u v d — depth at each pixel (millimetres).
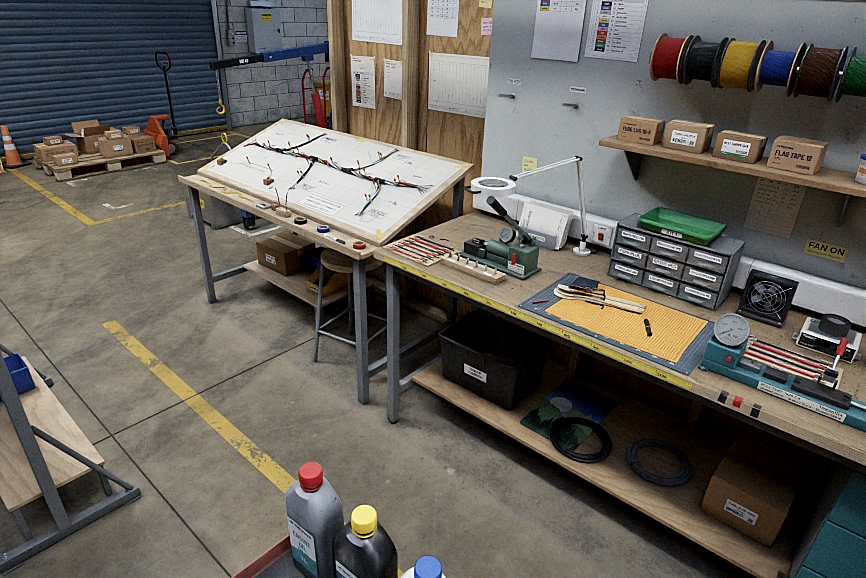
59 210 5015
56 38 6407
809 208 1743
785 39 1639
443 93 2941
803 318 1790
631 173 2098
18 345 3048
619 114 2054
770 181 1791
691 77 1734
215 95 8108
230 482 2233
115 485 2193
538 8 2123
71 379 2794
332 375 2909
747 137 1670
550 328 1719
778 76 1561
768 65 1567
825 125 1643
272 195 2849
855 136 1603
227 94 8330
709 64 1659
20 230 4556
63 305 3465
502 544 2016
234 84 8358
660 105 1945
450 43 2808
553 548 2007
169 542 1970
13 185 5646
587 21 2018
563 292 1862
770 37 1662
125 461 2310
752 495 1763
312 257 3511
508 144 2424
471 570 1917
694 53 1681
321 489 862
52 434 2139
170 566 1885
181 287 3739
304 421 2580
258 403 2684
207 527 2035
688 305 1846
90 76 6799
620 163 2114
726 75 1636
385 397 2760
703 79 1715
